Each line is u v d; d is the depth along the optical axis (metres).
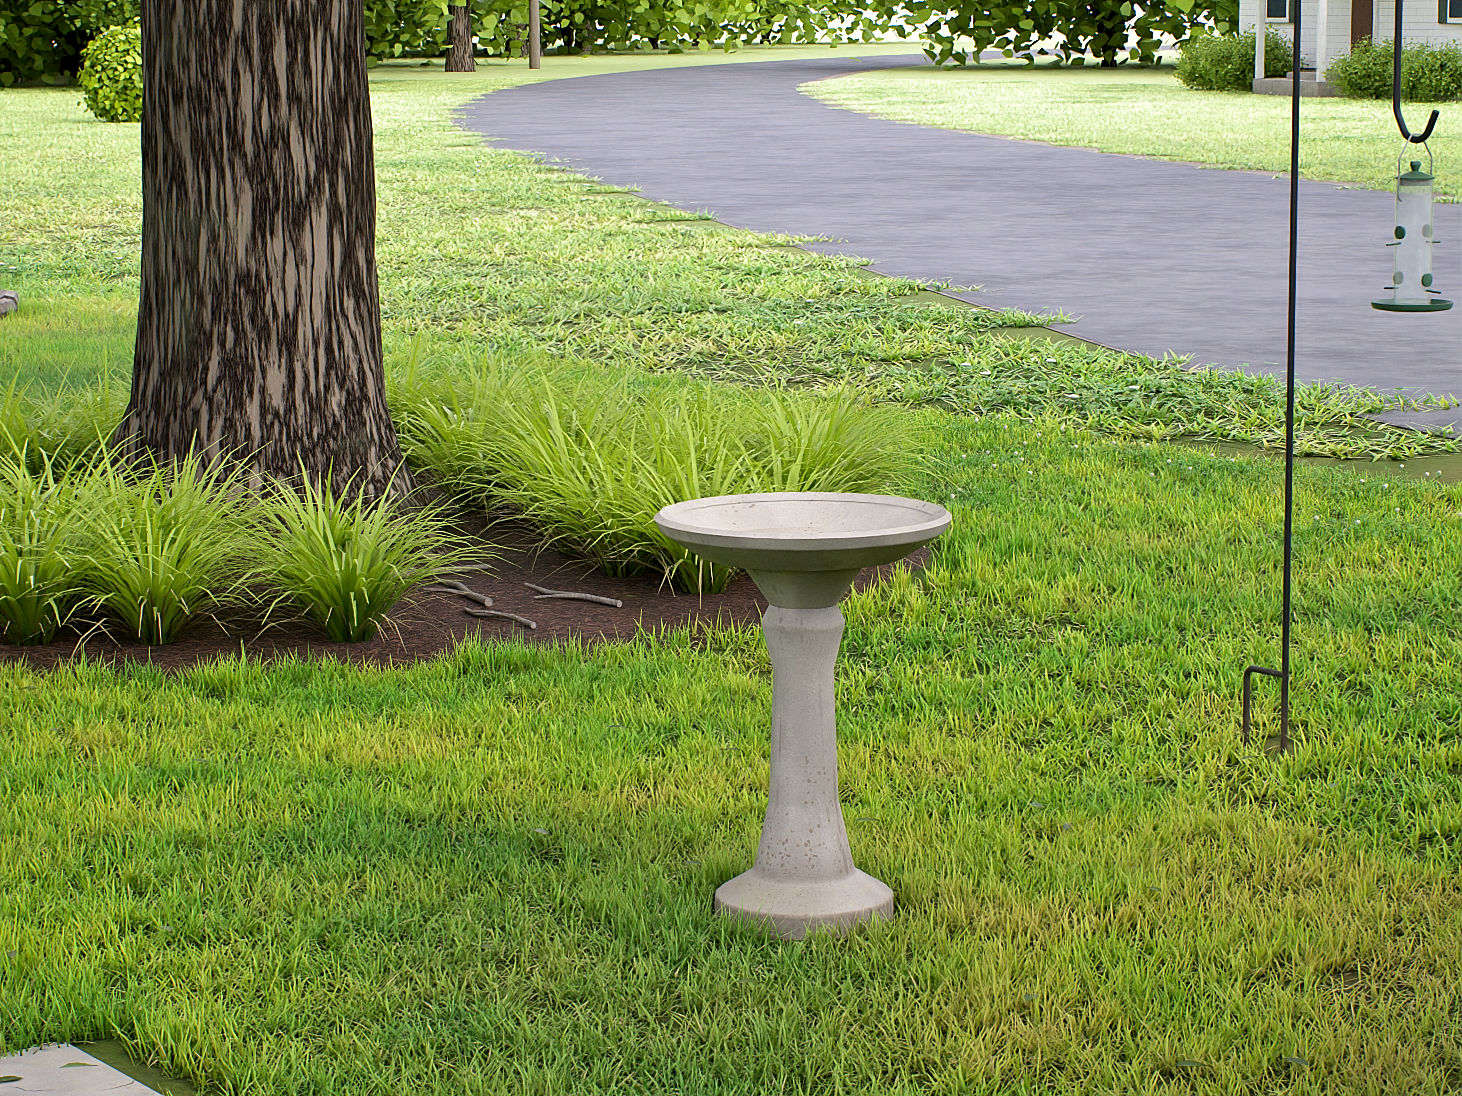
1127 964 5.344
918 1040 5.024
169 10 9.222
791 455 9.680
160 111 9.305
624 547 9.040
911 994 5.202
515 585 8.936
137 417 9.484
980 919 5.683
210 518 8.875
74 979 5.364
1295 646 8.204
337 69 9.326
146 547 8.425
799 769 5.686
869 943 5.490
